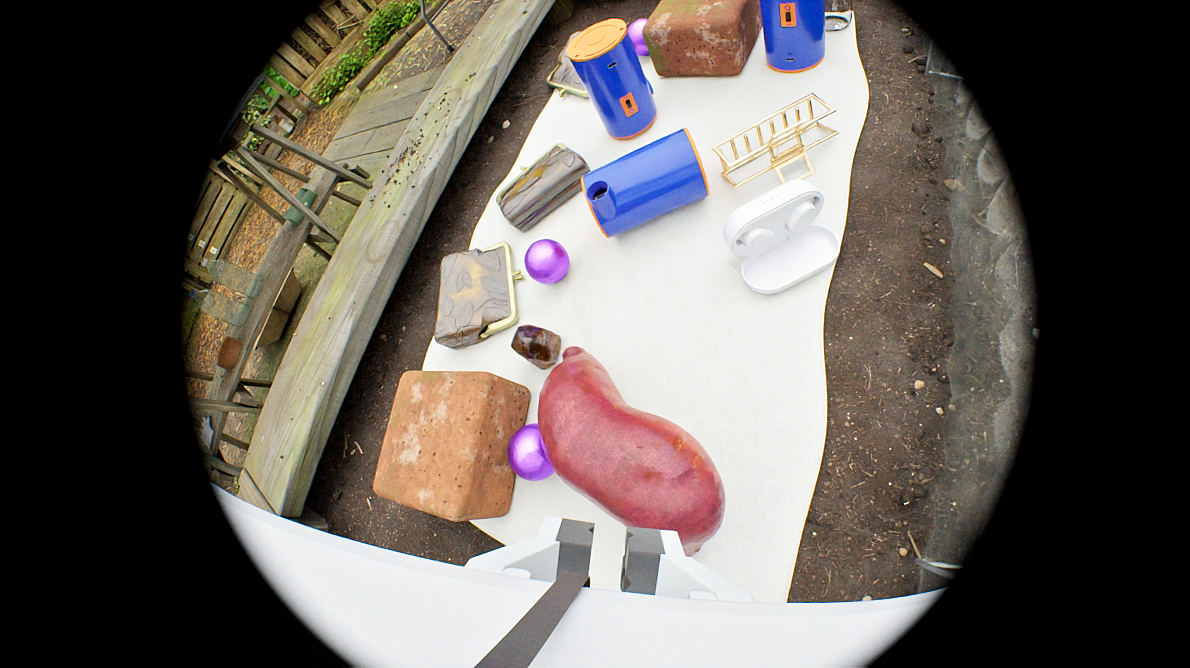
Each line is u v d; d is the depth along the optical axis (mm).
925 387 215
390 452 284
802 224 259
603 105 360
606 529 261
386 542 335
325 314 399
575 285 354
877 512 203
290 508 326
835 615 53
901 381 223
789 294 271
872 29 329
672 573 85
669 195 301
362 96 2687
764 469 236
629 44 318
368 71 2695
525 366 342
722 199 324
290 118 3463
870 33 329
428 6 3014
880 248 258
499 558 77
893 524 197
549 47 560
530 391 330
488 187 475
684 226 329
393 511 346
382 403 406
